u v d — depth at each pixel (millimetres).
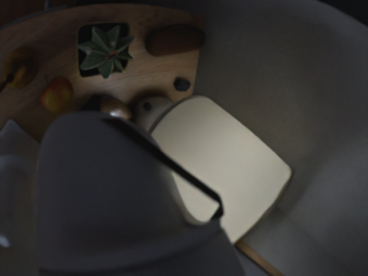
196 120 218
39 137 217
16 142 154
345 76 167
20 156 147
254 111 385
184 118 222
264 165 178
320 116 249
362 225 166
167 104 321
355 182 197
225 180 178
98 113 54
